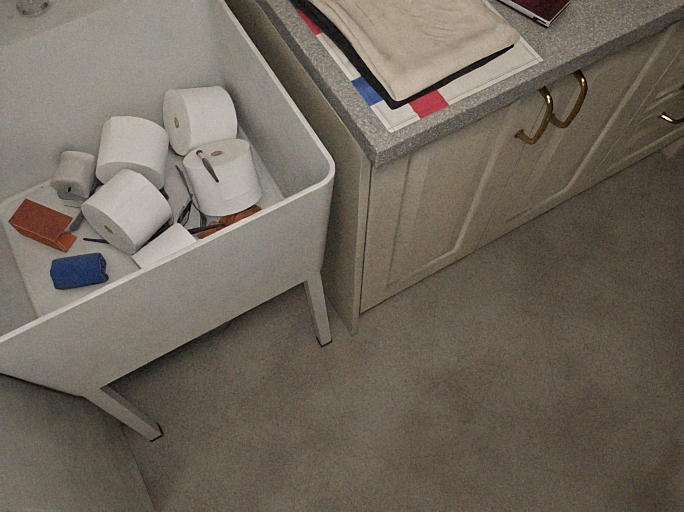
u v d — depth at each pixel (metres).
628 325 1.639
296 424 1.521
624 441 1.504
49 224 1.091
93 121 1.134
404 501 1.441
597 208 1.803
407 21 0.867
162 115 1.210
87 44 1.005
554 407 1.541
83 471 1.078
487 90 0.835
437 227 1.272
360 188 0.935
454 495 1.447
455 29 0.860
